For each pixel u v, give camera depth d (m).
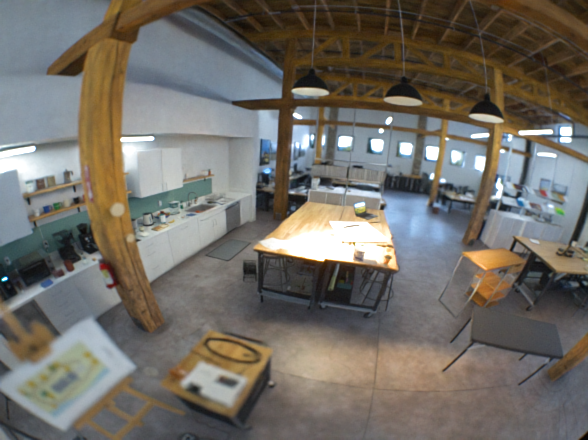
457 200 8.063
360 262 2.299
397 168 12.166
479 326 1.487
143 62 2.583
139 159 2.715
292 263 3.930
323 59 4.321
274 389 1.555
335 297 2.686
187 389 0.871
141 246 2.696
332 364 1.873
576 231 3.522
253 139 5.096
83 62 1.196
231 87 5.098
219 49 4.111
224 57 4.395
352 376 1.704
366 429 1.068
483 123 3.758
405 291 3.125
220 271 3.527
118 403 1.036
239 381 0.973
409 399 1.328
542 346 0.965
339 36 3.982
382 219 3.786
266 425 1.148
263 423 1.168
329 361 1.915
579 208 3.575
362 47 4.864
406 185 11.684
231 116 4.016
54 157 1.746
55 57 1.245
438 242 5.010
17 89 0.740
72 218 2.144
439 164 7.973
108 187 1.480
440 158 7.876
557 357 0.753
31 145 1.251
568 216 4.114
